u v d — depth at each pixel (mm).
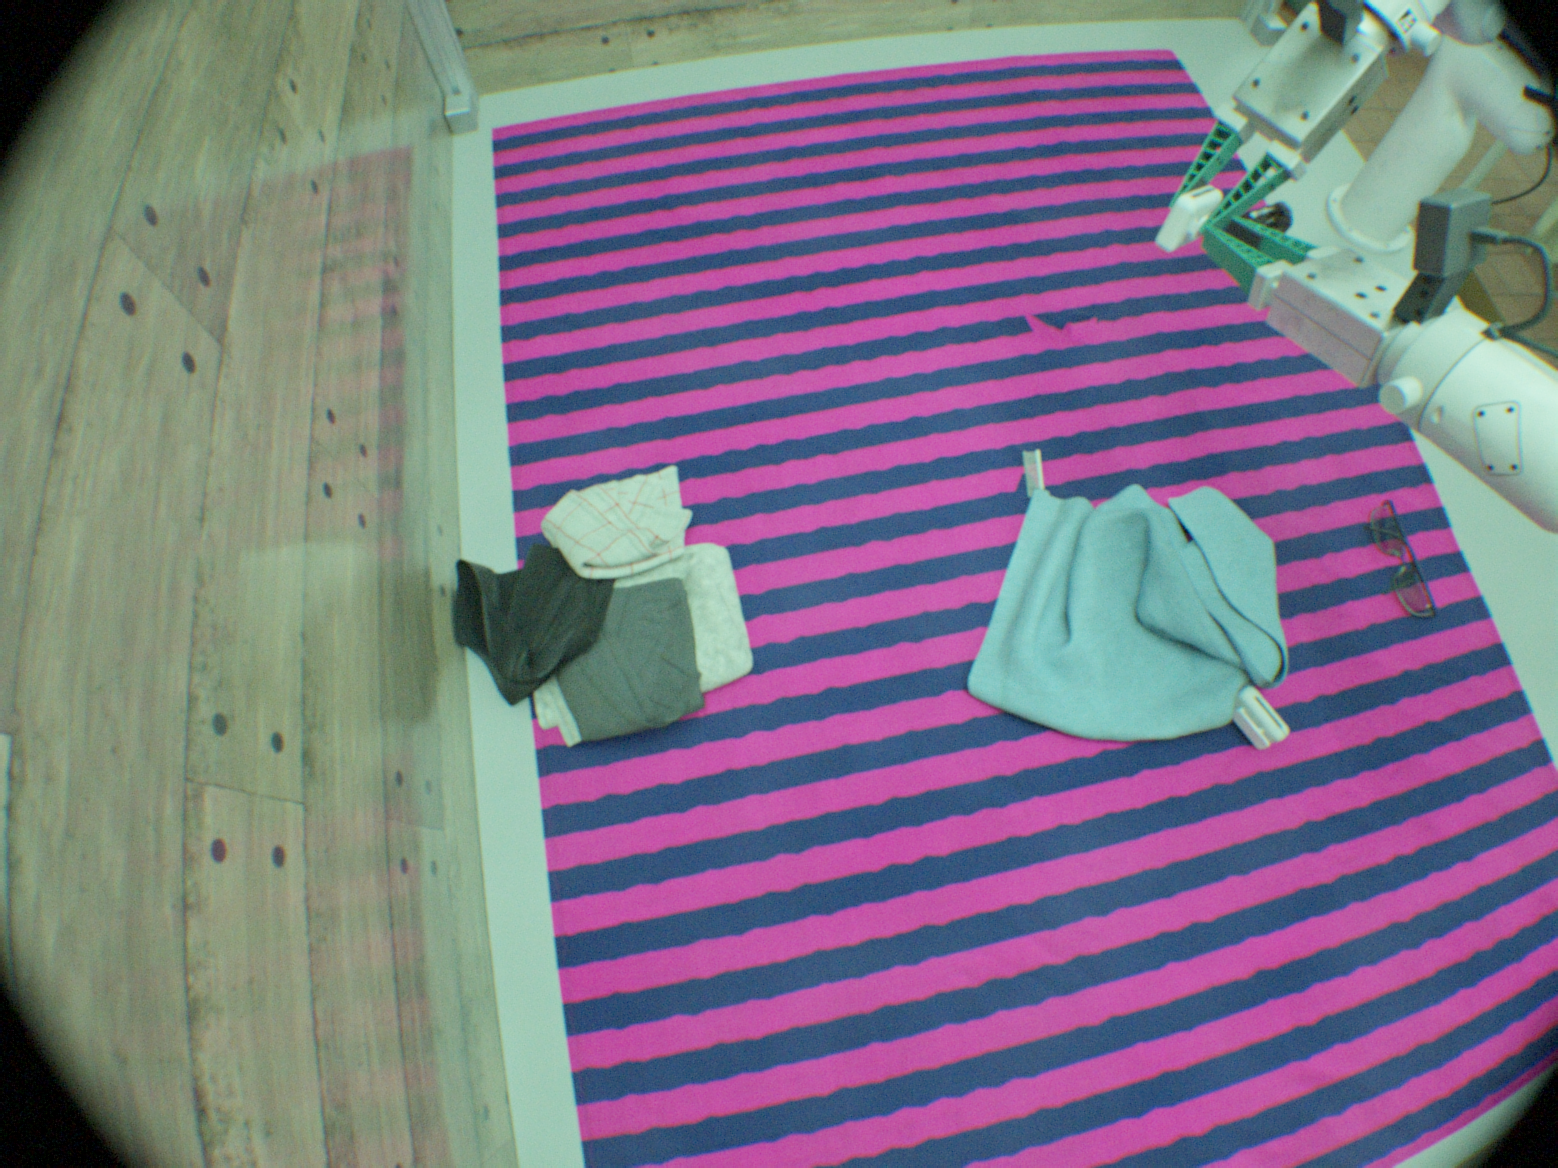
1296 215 993
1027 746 728
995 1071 626
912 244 953
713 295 922
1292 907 673
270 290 495
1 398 259
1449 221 379
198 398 400
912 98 1059
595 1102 614
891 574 791
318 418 541
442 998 548
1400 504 828
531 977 651
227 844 358
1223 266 547
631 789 711
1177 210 563
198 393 401
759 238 956
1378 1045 625
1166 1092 617
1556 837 689
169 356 378
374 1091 428
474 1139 535
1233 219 560
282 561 463
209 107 434
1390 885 676
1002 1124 610
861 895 678
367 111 717
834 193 986
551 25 994
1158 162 1020
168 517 361
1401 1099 606
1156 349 898
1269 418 867
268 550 449
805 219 968
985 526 812
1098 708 719
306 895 415
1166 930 667
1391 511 804
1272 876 683
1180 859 690
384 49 787
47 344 289
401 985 495
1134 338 905
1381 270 478
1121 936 666
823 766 720
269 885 384
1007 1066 627
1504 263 2107
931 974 655
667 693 708
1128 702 733
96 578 305
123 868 286
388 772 549
